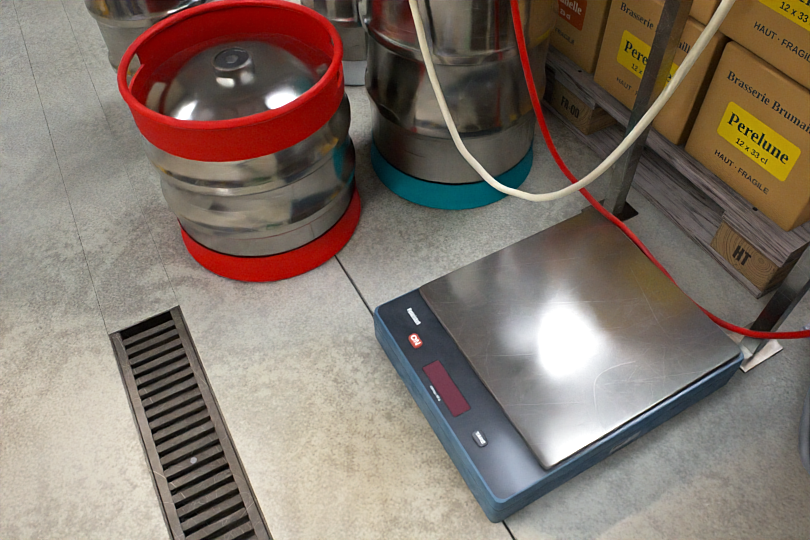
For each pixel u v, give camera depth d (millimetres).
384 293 1253
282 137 1030
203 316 1229
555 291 1122
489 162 1305
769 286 1203
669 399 1000
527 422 968
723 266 1266
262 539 966
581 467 986
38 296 1268
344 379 1136
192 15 1193
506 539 957
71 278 1295
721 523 962
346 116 1174
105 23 1322
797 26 977
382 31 1132
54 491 1018
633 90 1332
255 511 993
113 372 1155
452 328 1078
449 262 1299
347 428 1077
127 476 1031
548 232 1209
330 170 1170
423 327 1096
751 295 1229
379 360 1159
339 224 1282
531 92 1095
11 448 1065
